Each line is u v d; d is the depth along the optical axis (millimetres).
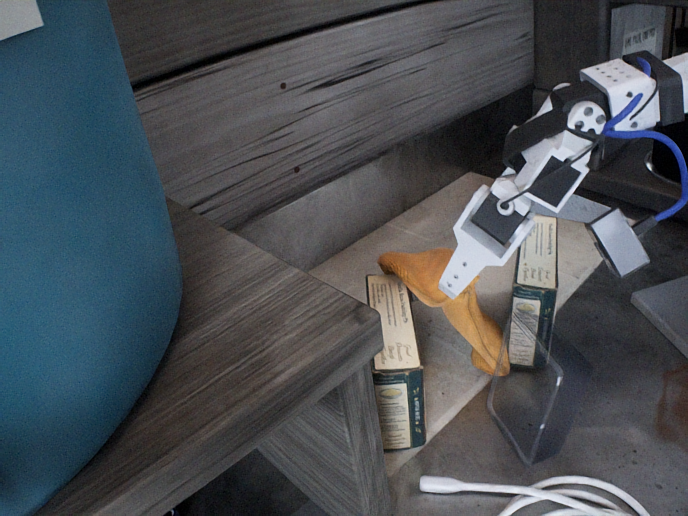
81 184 146
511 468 357
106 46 167
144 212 185
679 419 360
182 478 167
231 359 200
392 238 639
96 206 153
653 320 446
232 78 475
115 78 173
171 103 443
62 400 143
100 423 159
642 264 311
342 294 225
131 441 171
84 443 153
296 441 311
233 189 519
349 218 626
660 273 509
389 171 647
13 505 134
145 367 182
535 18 604
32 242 129
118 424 169
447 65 678
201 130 472
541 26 602
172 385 192
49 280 135
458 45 680
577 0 548
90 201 150
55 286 137
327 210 597
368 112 609
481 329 401
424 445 386
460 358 456
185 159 471
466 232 357
